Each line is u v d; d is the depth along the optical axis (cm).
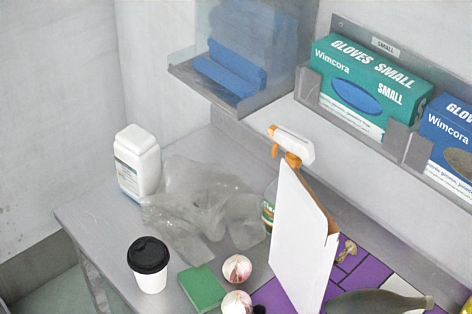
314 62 94.8
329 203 120.3
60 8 144.0
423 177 85.9
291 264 97.4
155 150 112.6
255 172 129.3
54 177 176.5
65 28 149.1
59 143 170.6
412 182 100.3
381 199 109.0
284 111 120.1
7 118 149.9
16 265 182.7
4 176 159.8
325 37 94.4
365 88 88.5
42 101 156.8
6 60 139.5
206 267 105.3
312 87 96.9
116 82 175.3
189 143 136.1
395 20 86.6
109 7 156.7
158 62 152.7
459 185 81.9
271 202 108.2
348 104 93.2
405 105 83.6
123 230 114.0
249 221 117.8
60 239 193.7
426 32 83.0
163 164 130.0
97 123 178.7
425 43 84.1
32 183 170.3
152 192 118.6
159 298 101.7
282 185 92.1
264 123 127.8
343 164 113.2
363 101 89.1
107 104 177.5
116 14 159.3
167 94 157.1
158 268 95.9
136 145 109.3
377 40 90.1
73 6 146.9
